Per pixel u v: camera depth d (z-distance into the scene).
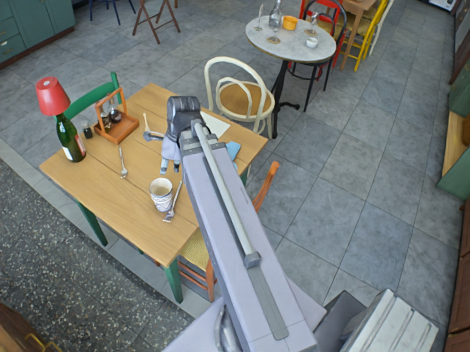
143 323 1.523
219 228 0.503
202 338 0.527
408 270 1.840
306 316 0.568
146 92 1.536
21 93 2.602
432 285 1.778
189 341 0.521
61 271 1.642
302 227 1.990
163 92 1.547
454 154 2.434
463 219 2.116
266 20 2.205
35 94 2.605
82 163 1.213
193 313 1.586
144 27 3.531
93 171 1.193
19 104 2.504
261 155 2.362
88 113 2.495
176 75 2.931
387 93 3.098
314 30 2.190
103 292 1.601
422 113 2.945
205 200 0.535
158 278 1.691
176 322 1.546
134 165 1.233
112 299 1.583
